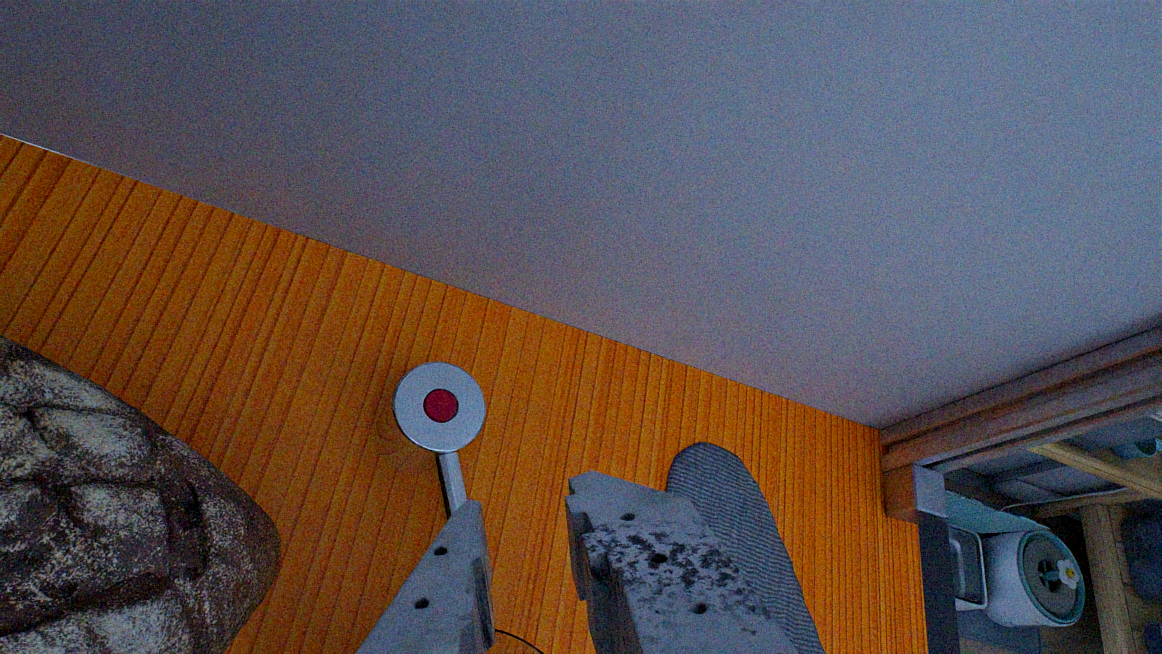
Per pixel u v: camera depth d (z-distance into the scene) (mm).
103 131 343
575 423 421
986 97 259
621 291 403
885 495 492
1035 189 294
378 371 386
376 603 342
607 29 256
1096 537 1533
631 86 276
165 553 236
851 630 442
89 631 217
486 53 272
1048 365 410
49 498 222
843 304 385
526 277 404
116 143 350
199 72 301
